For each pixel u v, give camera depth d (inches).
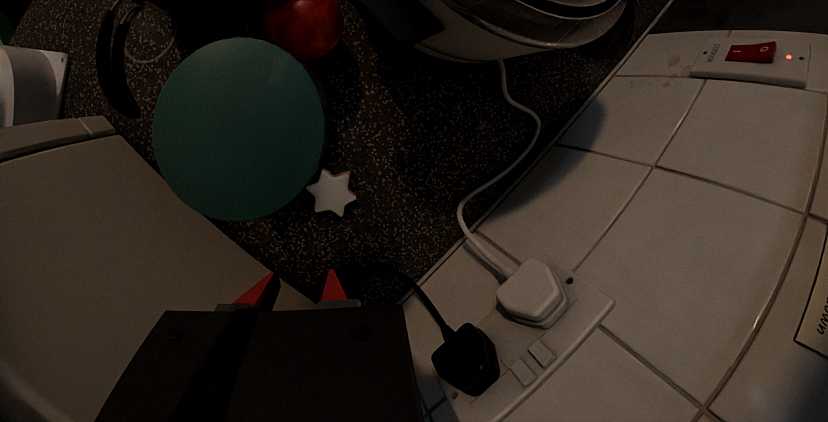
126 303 4.92
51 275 3.38
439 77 12.71
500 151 14.60
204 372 2.89
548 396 7.57
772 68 6.97
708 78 10.04
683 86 10.92
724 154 7.78
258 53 5.01
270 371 3.30
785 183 5.51
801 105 5.72
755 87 7.73
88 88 7.86
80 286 3.97
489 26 6.72
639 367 6.36
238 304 4.97
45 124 4.83
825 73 4.96
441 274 14.67
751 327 4.69
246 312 4.24
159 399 2.57
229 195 5.57
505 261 12.43
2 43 8.92
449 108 13.24
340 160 12.45
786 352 3.64
